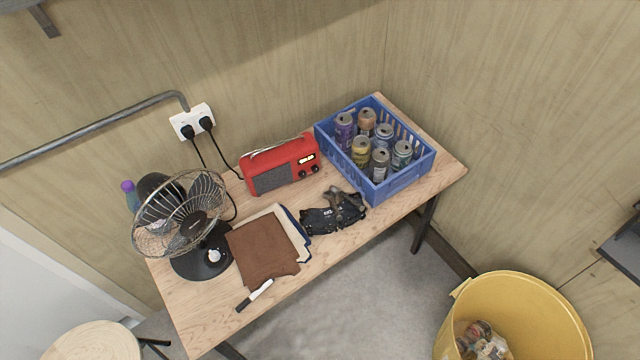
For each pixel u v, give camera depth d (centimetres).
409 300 181.2
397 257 193.7
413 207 125.9
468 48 114.0
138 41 91.0
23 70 81.0
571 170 105.1
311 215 120.2
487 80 114.0
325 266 114.5
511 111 112.3
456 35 115.3
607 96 87.2
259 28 108.5
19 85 82.4
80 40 83.5
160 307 179.6
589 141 96.4
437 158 136.8
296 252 114.6
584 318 130.1
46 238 113.6
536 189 119.3
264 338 172.9
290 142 122.6
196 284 112.3
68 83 88.1
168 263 116.3
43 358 112.8
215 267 111.3
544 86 99.2
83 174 106.7
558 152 105.7
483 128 125.3
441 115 140.0
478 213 151.0
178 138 117.9
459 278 186.7
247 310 107.6
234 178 133.9
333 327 175.0
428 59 130.9
